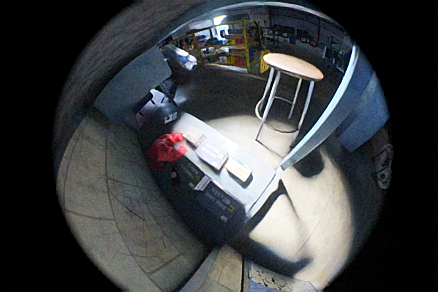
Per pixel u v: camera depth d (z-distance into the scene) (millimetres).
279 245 447
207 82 1457
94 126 281
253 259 436
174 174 588
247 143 848
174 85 1367
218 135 672
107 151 331
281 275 266
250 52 1161
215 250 341
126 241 125
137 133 933
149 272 84
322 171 589
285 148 757
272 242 474
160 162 600
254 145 827
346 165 508
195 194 533
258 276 252
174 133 770
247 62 1211
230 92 1204
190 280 116
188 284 97
